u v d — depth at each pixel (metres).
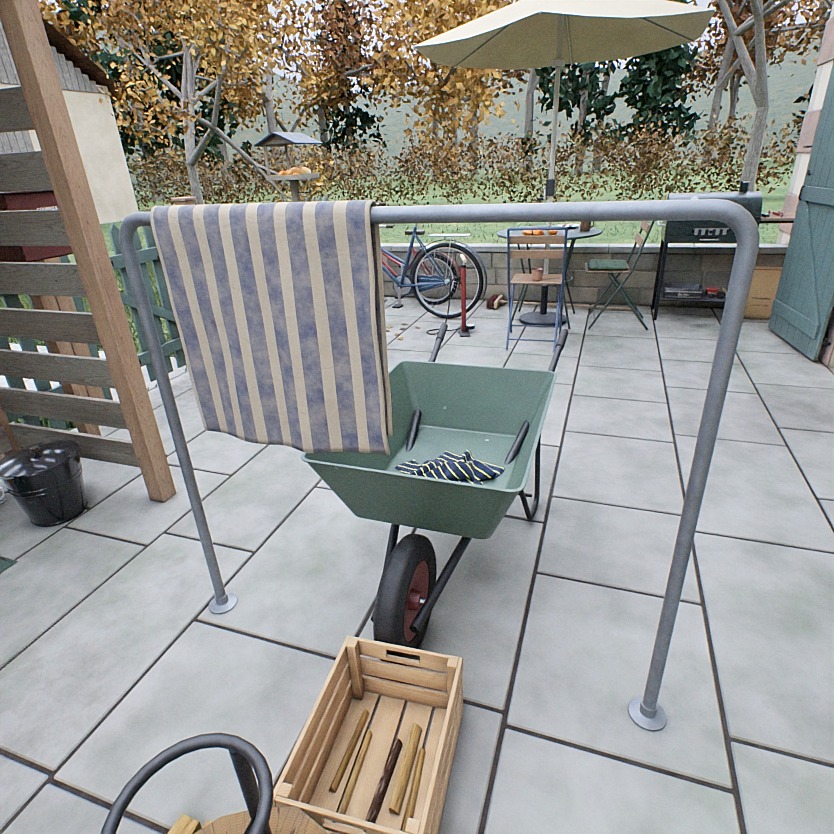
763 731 1.307
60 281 2.056
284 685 1.484
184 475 1.540
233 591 1.823
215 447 2.772
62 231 1.948
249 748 0.711
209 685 1.495
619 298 4.896
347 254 1.078
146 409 2.183
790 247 3.770
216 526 2.160
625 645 1.551
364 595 1.778
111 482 2.505
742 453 2.475
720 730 1.313
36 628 1.716
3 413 2.559
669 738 1.301
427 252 4.582
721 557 1.862
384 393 1.226
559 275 4.016
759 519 2.037
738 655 1.503
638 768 1.242
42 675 1.552
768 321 4.261
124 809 0.658
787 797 1.172
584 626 1.619
